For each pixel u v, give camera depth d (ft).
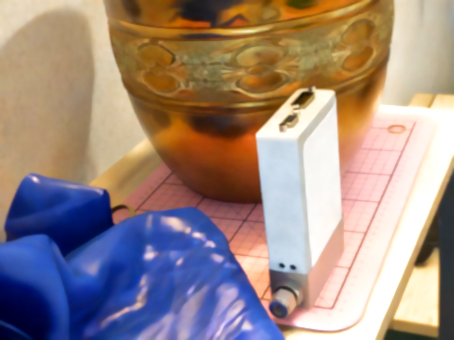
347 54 1.925
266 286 1.826
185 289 1.699
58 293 1.502
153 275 1.779
